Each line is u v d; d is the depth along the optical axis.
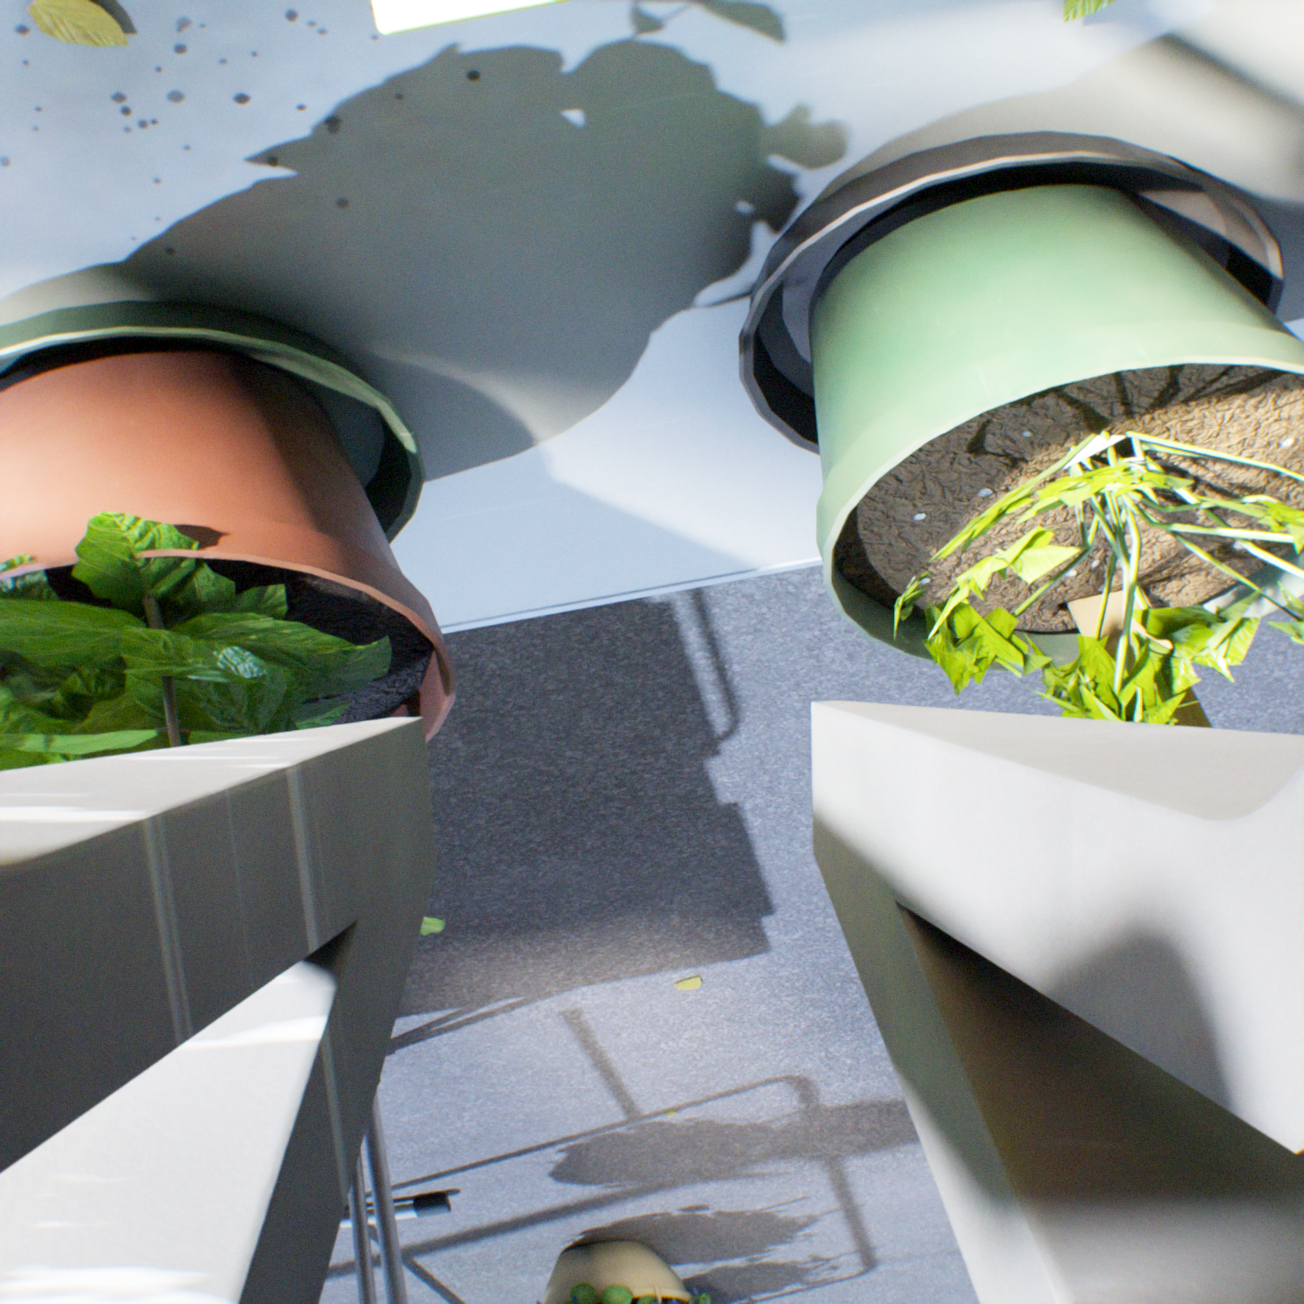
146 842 0.066
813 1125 2.995
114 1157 0.080
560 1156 2.960
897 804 0.092
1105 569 0.525
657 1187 3.144
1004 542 0.507
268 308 0.522
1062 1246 0.074
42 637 0.434
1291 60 0.494
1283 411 0.476
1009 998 0.087
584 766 2.008
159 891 0.067
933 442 0.470
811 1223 3.429
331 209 0.496
